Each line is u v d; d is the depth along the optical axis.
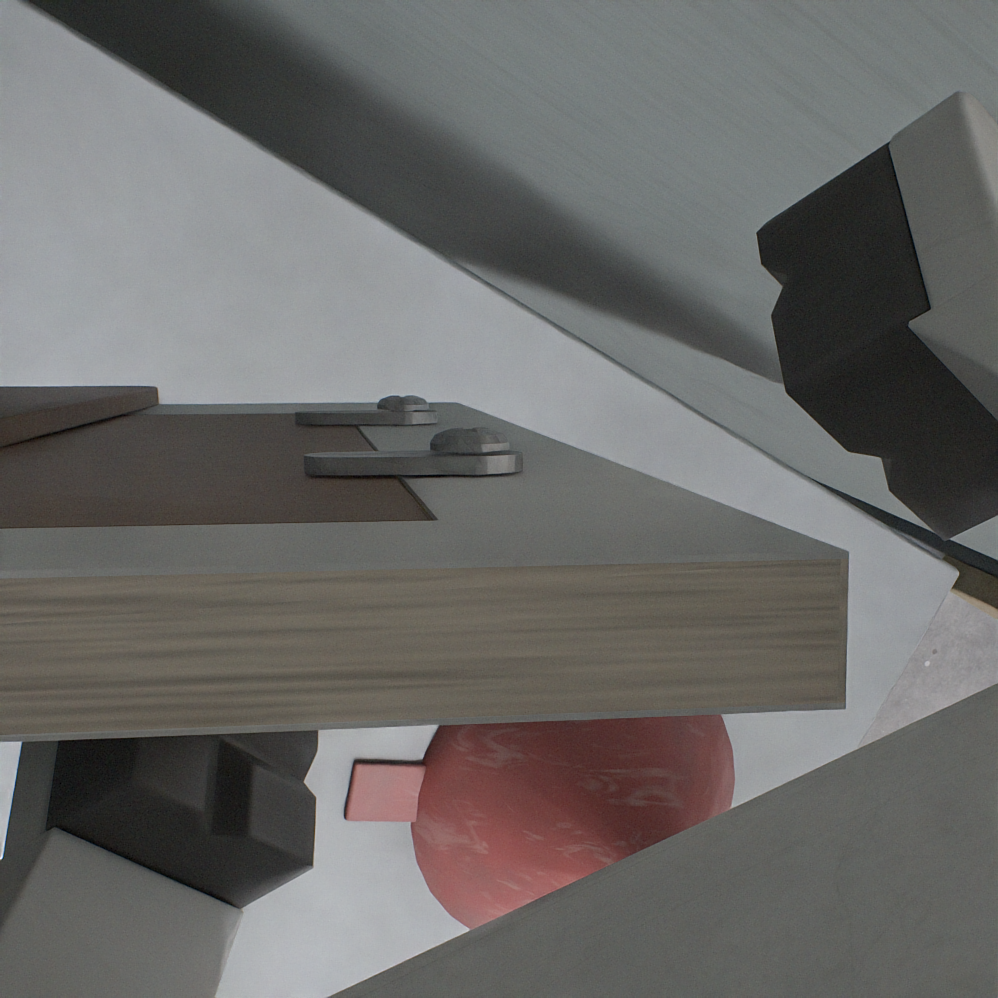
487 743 0.505
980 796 0.068
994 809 0.067
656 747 0.508
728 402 0.874
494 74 0.390
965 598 0.953
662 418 0.515
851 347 0.098
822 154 0.304
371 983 0.087
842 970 0.068
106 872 0.132
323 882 0.515
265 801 0.136
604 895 0.079
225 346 0.453
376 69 0.470
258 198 0.445
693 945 0.073
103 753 0.130
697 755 0.520
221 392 0.456
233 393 0.458
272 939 0.514
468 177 0.581
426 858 0.520
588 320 0.852
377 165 0.692
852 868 0.070
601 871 0.081
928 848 0.068
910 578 0.574
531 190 0.532
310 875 0.513
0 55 0.409
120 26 0.705
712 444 0.525
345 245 0.458
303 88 0.588
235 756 0.137
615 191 0.453
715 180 0.373
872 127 0.271
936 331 0.094
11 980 0.127
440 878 0.517
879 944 0.067
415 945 0.536
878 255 0.100
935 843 0.068
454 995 0.081
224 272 0.447
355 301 0.464
